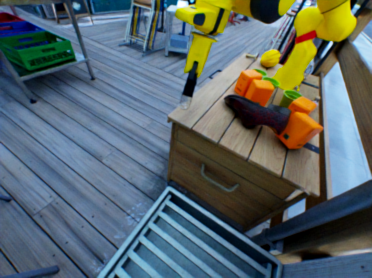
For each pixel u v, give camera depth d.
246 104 0.655
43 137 1.203
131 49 2.562
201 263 0.421
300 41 0.827
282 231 0.539
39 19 2.939
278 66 1.235
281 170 0.543
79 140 1.228
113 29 3.113
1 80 1.594
